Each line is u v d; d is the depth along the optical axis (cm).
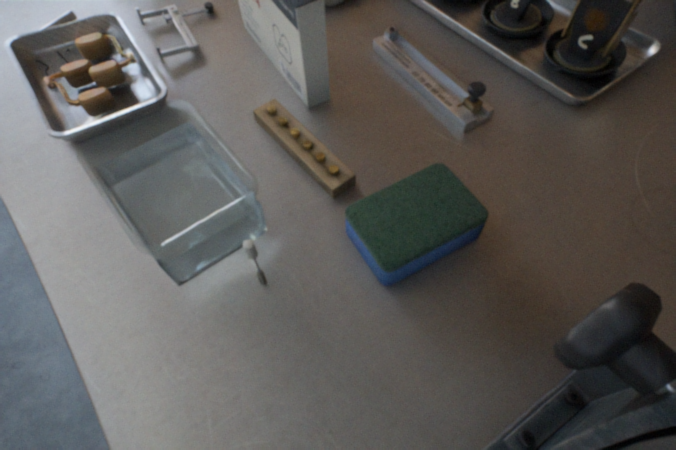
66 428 117.4
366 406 30.9
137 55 49.5
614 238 37.0
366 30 51.9
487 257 36.4
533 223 37.9
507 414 30.4
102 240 38.5
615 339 18.0
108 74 46.4
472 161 41.6
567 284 35.1
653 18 50.3
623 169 40.5
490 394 31.1
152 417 31.1
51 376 124.1
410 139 43.3
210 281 36.2
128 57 47.3
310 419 30.6
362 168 41.7
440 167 37.3
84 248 38.2
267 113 43.7
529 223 38.0
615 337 18.0
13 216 40.1
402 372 32.0
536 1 51.5
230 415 31.0
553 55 47.0
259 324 34.2
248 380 32.1
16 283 138.8
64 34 50.6
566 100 44.0
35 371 125.1
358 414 30.7
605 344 18.0
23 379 124.2
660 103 44.2
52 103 46.8
